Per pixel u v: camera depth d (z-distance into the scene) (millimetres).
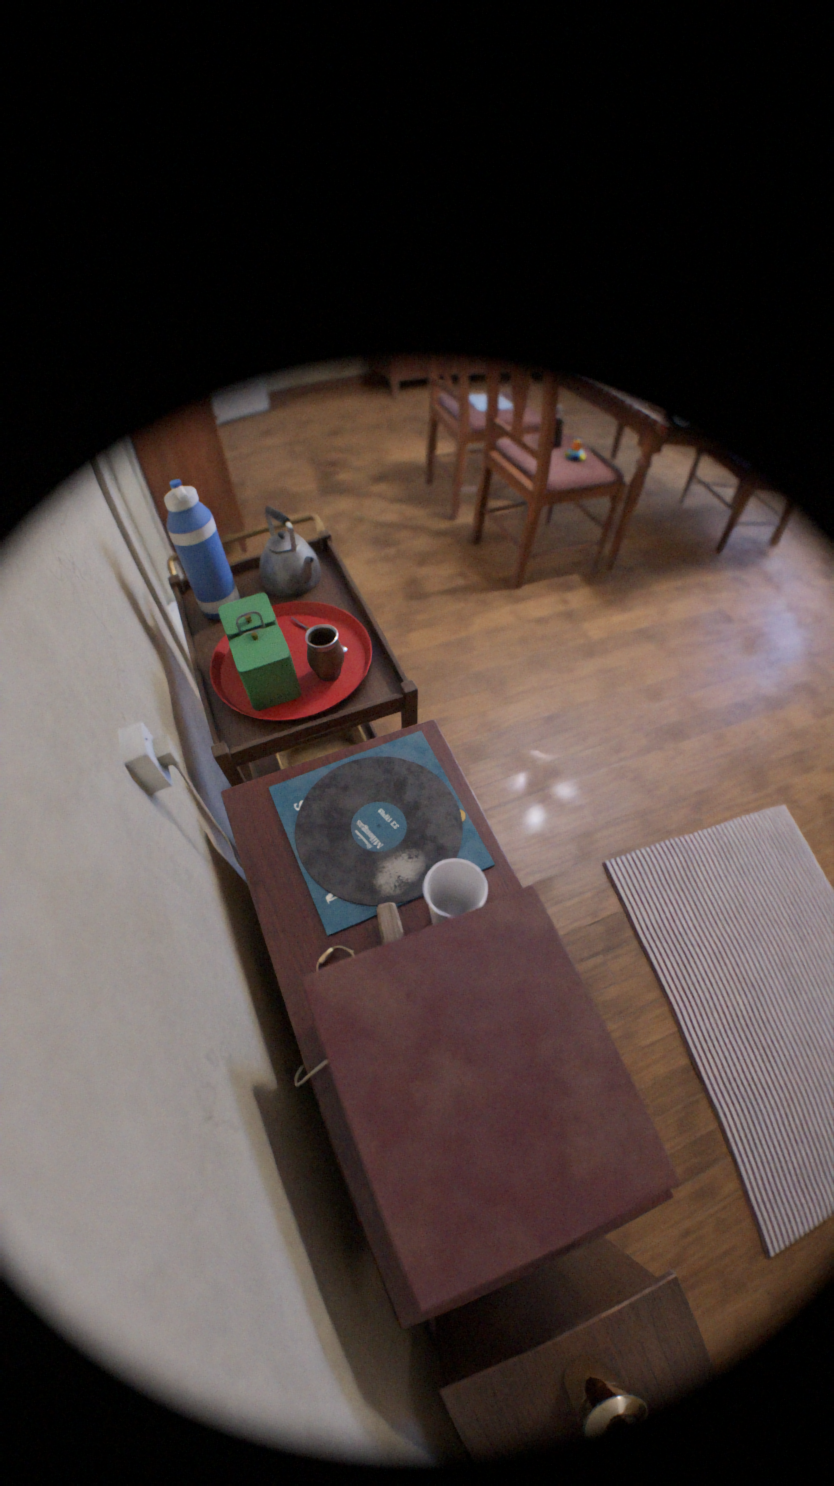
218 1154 457
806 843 1638
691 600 2061
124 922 451
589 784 1708
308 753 1502
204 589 982
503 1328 778
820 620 2067
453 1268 490
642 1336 656
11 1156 214
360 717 953
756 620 2034
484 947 610
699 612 2034
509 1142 534
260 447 2544
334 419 2669
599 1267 851
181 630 1974
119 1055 357
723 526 2306
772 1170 1274
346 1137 689
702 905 1550
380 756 900
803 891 1568
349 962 603
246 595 1091
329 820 854
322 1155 860
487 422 1656
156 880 576
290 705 970
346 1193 918
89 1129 286
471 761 1738
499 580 2073
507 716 1807
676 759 1750
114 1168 294
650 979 1474
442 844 839
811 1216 1220
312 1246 602
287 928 794
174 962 540
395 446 2514
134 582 1009
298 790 877
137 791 616
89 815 452
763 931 1521
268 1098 688
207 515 862
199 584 970
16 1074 242
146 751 602
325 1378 444
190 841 792
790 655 1963
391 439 2547
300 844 838
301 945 785
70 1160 257
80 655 552
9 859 303
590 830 1646
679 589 2086
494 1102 549
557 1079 557
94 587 687
